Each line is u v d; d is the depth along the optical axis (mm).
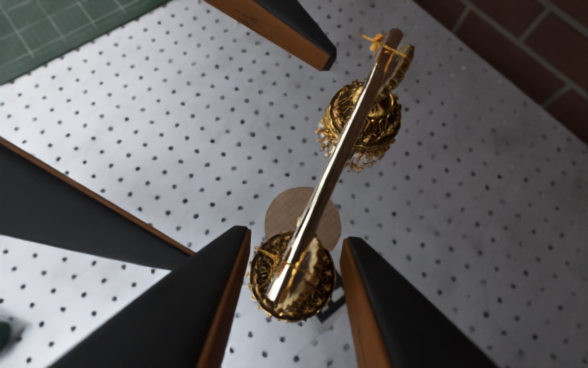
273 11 113
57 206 84
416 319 61
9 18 500
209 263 73
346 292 83
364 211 422
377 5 534
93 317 358
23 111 446
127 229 87
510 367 352
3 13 503
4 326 340
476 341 361
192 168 424
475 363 52
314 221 73
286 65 486
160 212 402
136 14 510
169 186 414
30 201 83
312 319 364
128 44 491
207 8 521
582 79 475
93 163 422
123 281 372
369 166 132
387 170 430
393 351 53
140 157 427
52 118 444
